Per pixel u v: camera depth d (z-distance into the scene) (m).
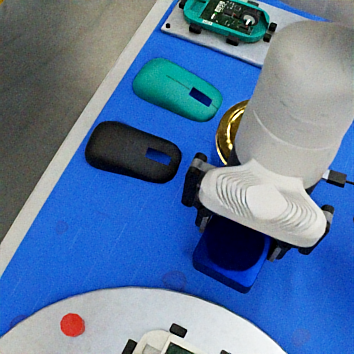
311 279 0.501
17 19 1.809
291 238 0.323
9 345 0.456
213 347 0.448
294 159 0.319
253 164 0.337
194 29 0.618
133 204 0.543
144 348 0.446
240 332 0.453
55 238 0.531
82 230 0.534
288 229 0.317
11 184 1.530
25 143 1.587
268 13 0.634
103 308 0.467
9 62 1.726
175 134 0.576
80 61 1.709
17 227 0.540
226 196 0.325
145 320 0.461
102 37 1.748
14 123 1.620
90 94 1.650
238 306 0.494
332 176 0.537
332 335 0.477
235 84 0.600
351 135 0.565
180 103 0.576
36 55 1.731
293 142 0.306
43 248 0.527
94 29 1.765
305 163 0.321
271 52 0.285
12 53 1.742
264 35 0.609
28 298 0.506
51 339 0.457
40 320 0.465
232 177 0.330
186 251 0.519
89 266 0.517
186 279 0.508
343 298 0.491
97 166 0.557
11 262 0.522
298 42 0.276
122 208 0.542
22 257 0.524
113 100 0.598
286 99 0.283
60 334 0.459
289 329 0.482
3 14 1.824
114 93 0.602
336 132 0.298
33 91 1.668
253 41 0.611
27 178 1.536
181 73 0.584
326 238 0.518
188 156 0.563
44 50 1.738
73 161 0.568
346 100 0.267
